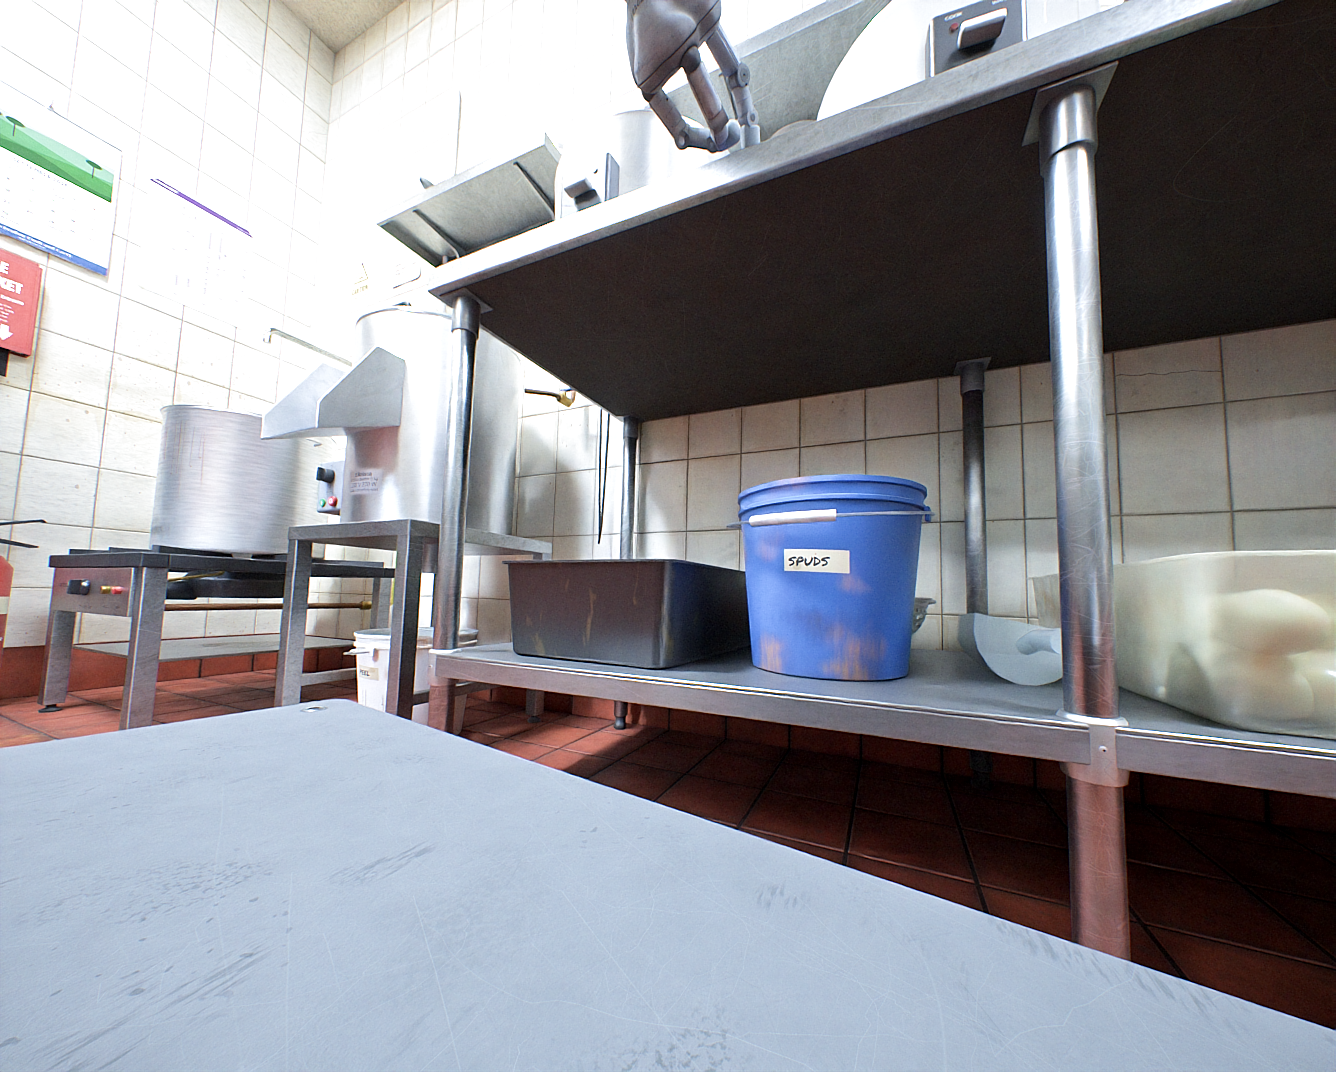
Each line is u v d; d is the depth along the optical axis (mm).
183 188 1741
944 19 542
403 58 1988
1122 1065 62
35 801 127
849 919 89
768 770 965
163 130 1693
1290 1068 62
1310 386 799
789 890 97
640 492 1333
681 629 654
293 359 2060
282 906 88
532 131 1630
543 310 814
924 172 534
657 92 572
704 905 91
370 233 1987
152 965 74
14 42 1404
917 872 616
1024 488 957
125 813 122
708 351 937
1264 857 675
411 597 939
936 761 981
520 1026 65
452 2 1878
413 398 1052
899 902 94
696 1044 63
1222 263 663
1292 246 629
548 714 1362
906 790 881
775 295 758
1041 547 936
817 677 581
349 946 79
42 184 1442
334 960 76
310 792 137
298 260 2081
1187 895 581
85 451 1522
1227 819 793
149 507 1654
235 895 91
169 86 1709
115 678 1578
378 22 2091
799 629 591
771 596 620
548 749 1060
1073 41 422
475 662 692
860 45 641
